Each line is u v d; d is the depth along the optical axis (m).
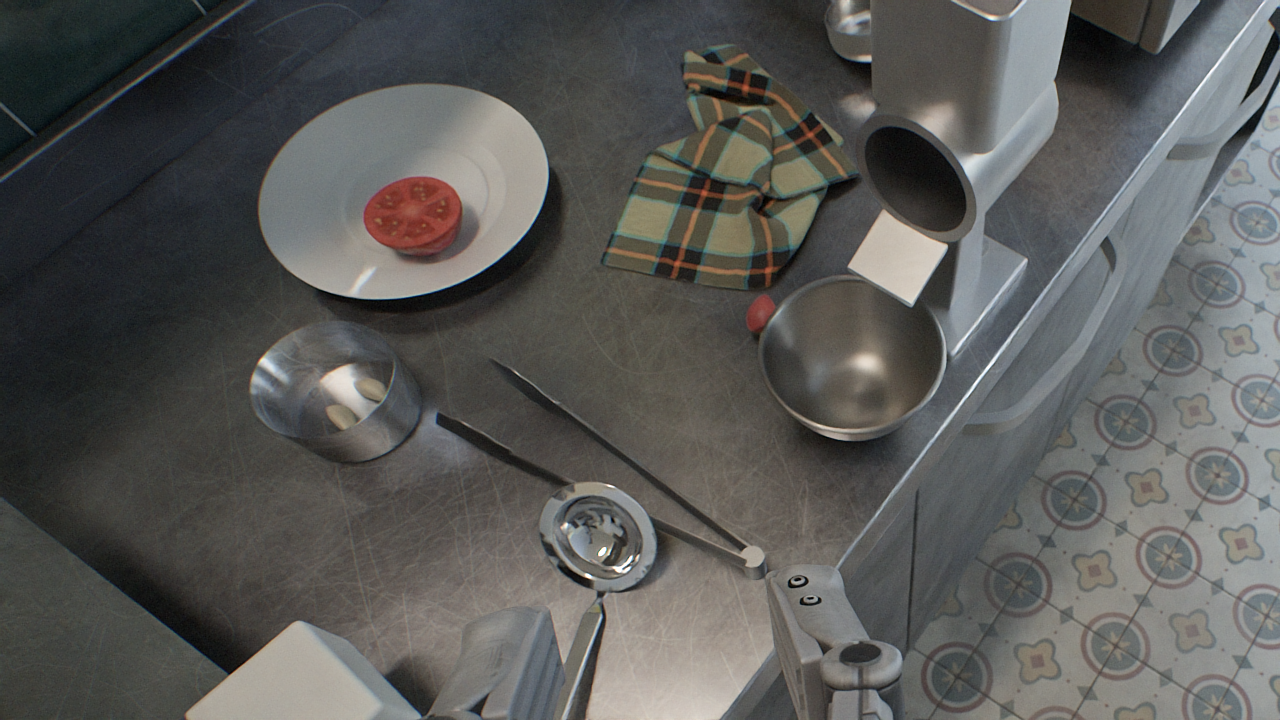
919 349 0.613
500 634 0.137
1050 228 0.694
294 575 0.561
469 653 0.133
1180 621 1.528
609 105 0.717
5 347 0.610
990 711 1.455
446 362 0.623
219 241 0.650
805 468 0.607
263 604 0.554
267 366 0.571
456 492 0.588
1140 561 1.565
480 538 0.577
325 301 0.636
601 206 0.680
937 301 0.646
